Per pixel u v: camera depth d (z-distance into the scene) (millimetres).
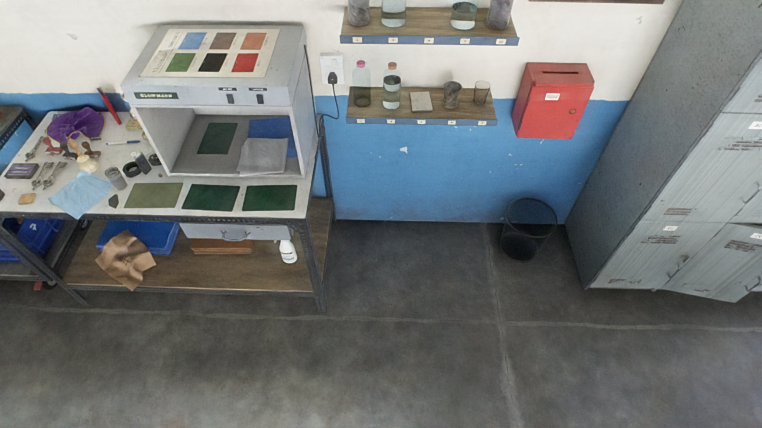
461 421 1943
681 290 2202
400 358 2121
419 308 2282
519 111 1856
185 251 2251
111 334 2208
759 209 1719
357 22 1515
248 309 2288
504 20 1481
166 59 1518
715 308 2260
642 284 2205
